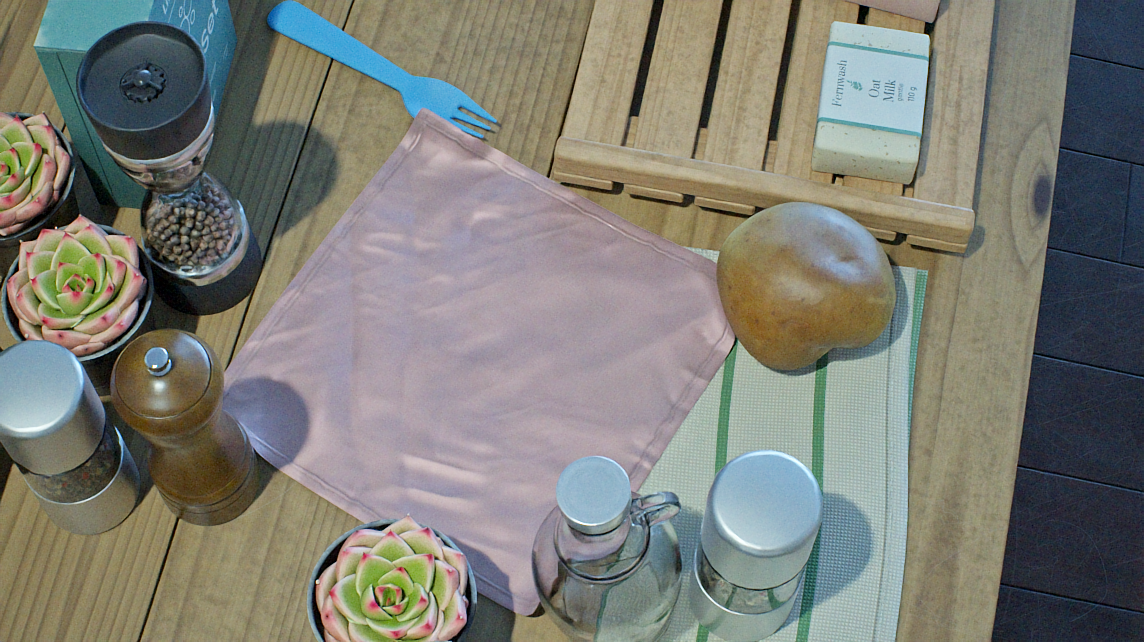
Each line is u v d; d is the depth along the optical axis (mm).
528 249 1062
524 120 1101
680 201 1061
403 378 1029
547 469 1006
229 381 1028
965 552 988
